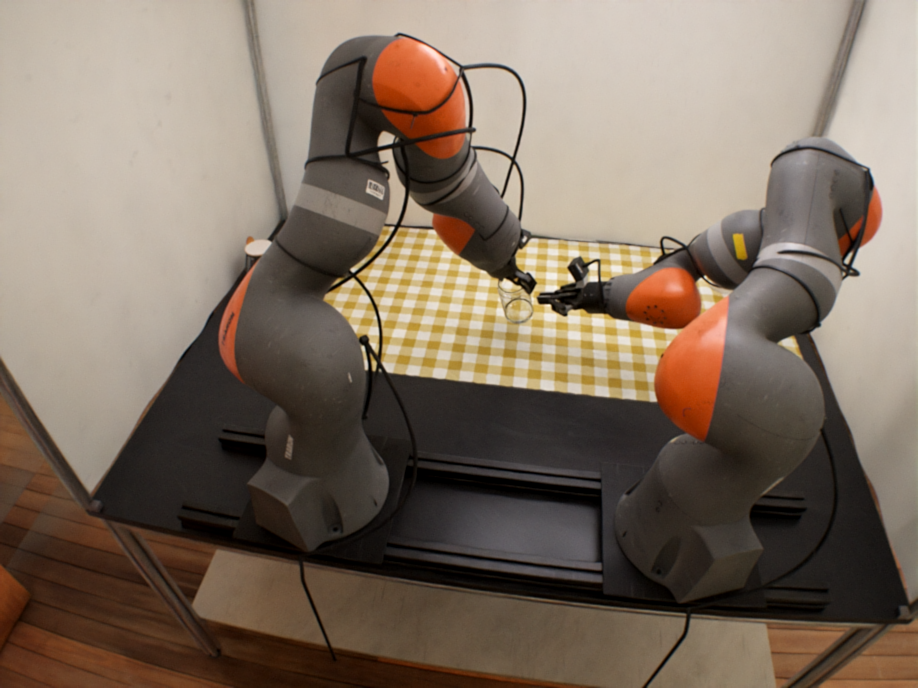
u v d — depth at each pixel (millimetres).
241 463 1232
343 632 1538
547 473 1169
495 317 1602
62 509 2061
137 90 1175
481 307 1635
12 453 2252
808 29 1380
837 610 962
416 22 1546
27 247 934
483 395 1385
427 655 1493
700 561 893
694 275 1257
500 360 1474
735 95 1528
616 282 1275
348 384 856
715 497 856
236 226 1709
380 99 795
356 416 936
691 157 1667
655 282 1206
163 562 1921
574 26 1489
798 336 1540
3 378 879
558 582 1016
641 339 1532
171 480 1194
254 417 1332
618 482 1141
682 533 920
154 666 1646
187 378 1426
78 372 1100
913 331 1082
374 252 1846
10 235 892
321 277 885
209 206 1536
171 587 1407
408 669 1675
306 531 1001
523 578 1023
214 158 1533
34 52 874
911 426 1054
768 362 752
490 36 1544
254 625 1544
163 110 1278
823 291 814
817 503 1139
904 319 1116
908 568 992
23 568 1862
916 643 1643
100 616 1755
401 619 1569
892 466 1104
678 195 1749
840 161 876
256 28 1602
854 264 1341
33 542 1945
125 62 1117
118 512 1129
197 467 1222
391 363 1467
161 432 1293
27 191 919
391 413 1343
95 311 1143
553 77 1589
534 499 1168
